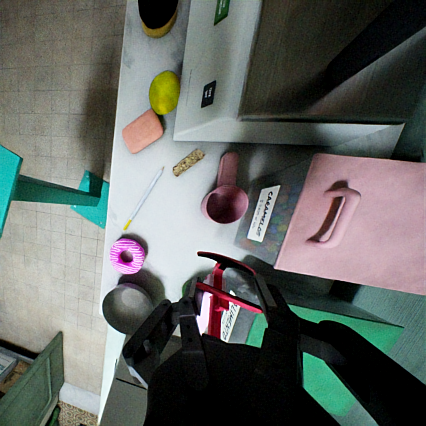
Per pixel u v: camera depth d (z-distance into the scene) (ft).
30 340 5.851
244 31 0.589
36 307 5.412
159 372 0.231
